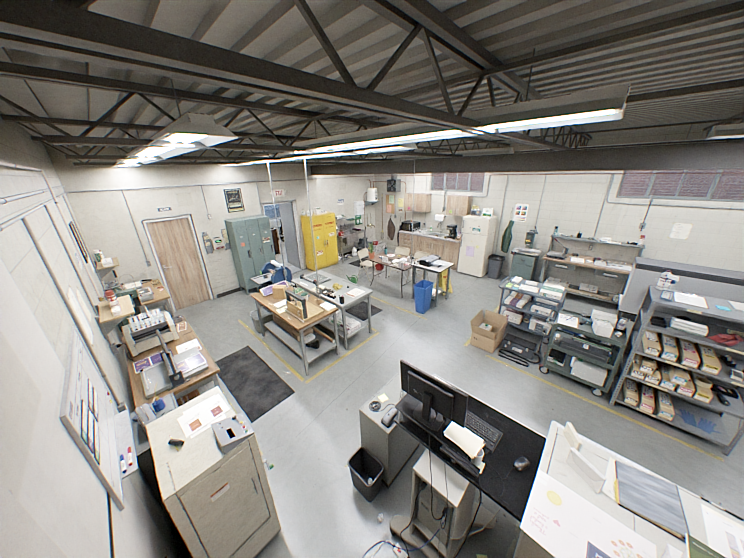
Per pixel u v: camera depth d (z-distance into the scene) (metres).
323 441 2.779
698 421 2.733
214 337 4.621
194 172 5.211
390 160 5.237
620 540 1.263
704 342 2.412
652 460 2.497
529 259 5.830
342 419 3.021
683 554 1.102
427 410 1.754
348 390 3.419
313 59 1.206
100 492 1.089
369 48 1.153
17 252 1.225
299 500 2.282
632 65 1.401
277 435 2.858
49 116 2.200
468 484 1.603
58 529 0.726
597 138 4.926
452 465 1.673
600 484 1.426
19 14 0.295
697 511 1.363
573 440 1.673
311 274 5.009
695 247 4.454
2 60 1.071
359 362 3.913
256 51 1.077
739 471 2.380
